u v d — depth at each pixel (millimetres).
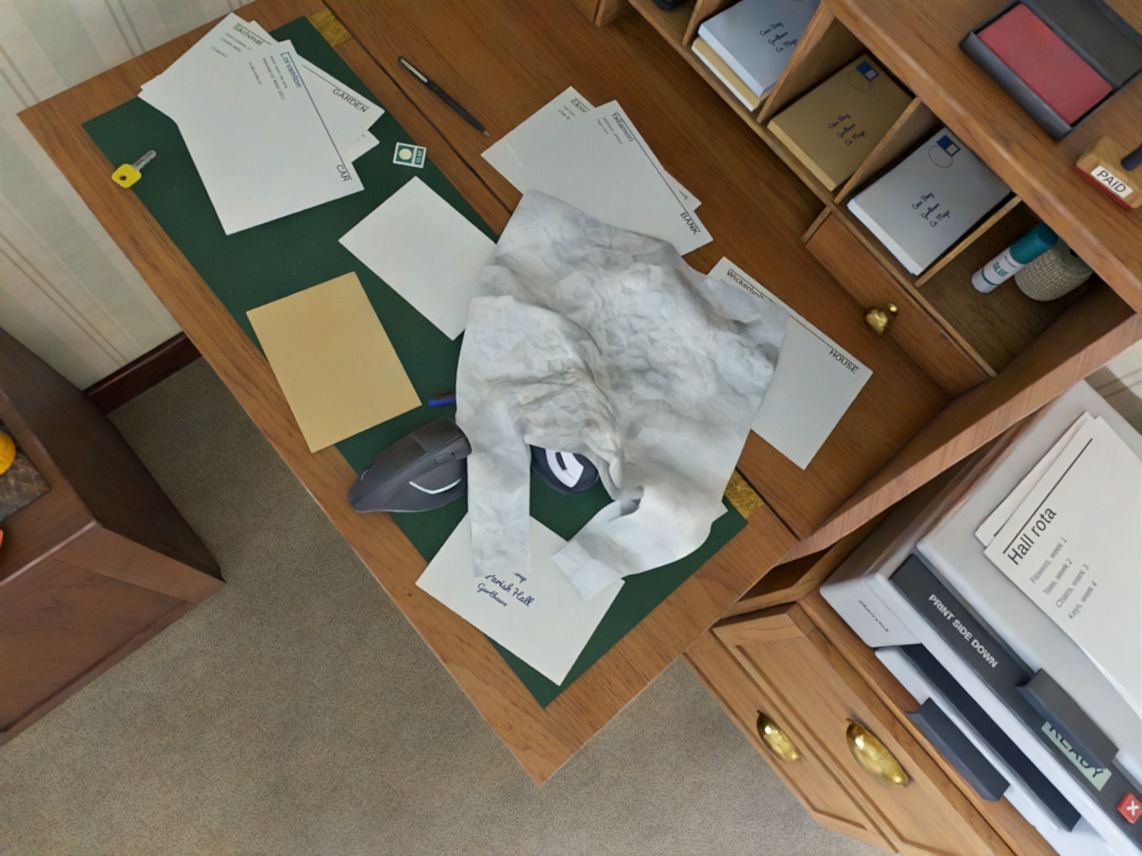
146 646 1344
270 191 810
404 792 1335
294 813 1300
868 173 803
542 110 896
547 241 837
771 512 790
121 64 835
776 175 919
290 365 759
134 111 819
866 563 832
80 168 792
